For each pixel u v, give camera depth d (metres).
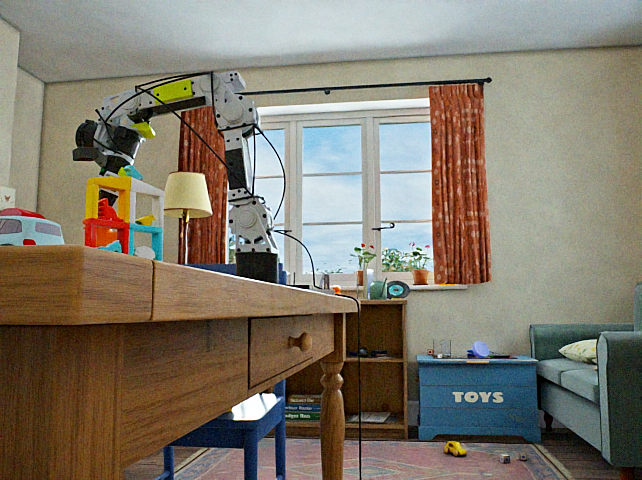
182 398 0.510
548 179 3.702
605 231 3.612
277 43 3.714
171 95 1.235
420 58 3.921
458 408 3.221
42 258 0.241
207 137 3.994
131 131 1.254
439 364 3.264
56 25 3.438
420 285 3.759
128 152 1.249
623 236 3.593
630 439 2.138
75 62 3.964
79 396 0.304
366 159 4.096
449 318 3.686
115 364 0.344
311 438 3.232
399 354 3.610
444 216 3.707
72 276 0.238
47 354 0.287
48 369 0.286
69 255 0.239
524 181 3.722
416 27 3.505
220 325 0.620
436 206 3.731
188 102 1.262
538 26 3.483
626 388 2.162
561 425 3.493
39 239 0.730
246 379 0.716
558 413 2.977
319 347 1.320
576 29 3.515
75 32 3.531
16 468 0.282
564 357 3.387
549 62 3.792
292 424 3.333
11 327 0.292
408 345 3.703
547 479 2.405
